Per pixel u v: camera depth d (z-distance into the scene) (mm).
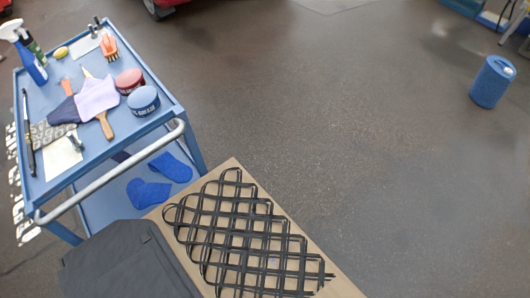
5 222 1496
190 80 2162
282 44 2376
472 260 1232
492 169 1539
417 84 2019
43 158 683
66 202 563
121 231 686
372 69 2133
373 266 1286
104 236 677
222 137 1807
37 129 745
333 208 1484
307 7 2782
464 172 1546
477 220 1357
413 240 1340
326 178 1593
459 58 2225
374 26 2528
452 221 1374
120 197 1015
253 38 2457
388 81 2045
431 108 1867
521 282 1127
